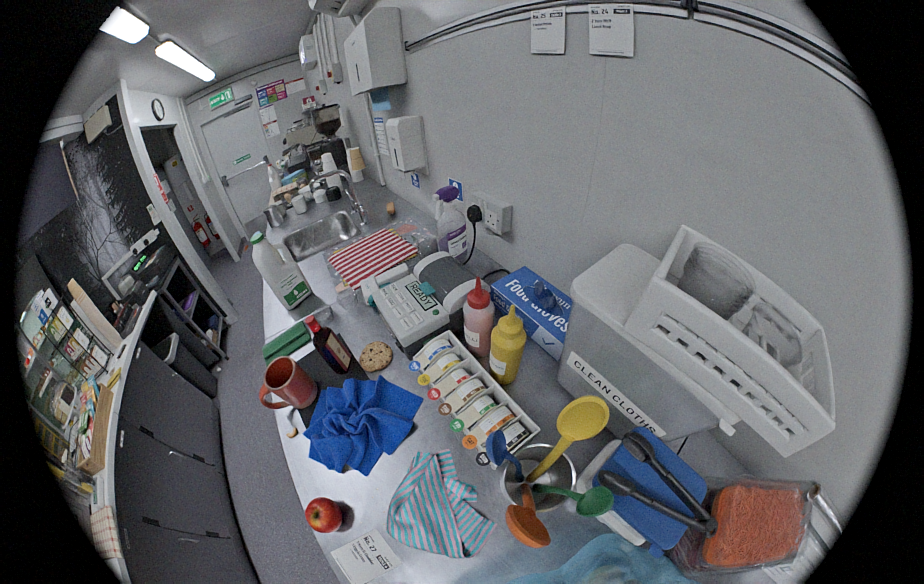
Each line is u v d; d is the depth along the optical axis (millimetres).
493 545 283
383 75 661
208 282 1544
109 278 759
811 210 109
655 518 179
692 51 149
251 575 467
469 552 275
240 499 821
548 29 288
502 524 310
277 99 2276
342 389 505
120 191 632
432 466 380
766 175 157
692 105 202
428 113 735
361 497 346
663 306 206
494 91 484
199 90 1424
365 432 426
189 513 427
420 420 461
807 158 87
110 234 671
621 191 381
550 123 425
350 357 554
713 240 272
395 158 876
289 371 478
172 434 644
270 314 692
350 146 1756
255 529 712
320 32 1155
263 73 1914
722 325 157
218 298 1665
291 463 378
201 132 1809
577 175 443
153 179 861
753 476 225
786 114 87
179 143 1417
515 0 286
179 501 421
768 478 193
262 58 1627
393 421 433
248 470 971
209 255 2763
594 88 311
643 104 264
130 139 522
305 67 1683
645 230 376
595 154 386
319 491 344
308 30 1329
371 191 1377
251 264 2600
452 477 374
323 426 429
